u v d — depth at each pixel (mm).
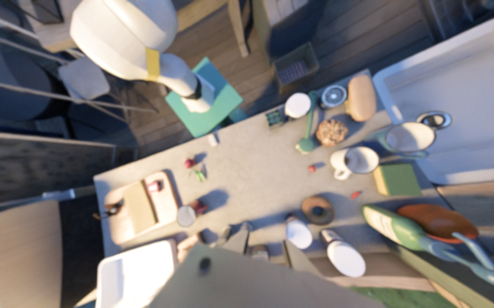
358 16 1302
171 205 556
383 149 393
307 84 1349
